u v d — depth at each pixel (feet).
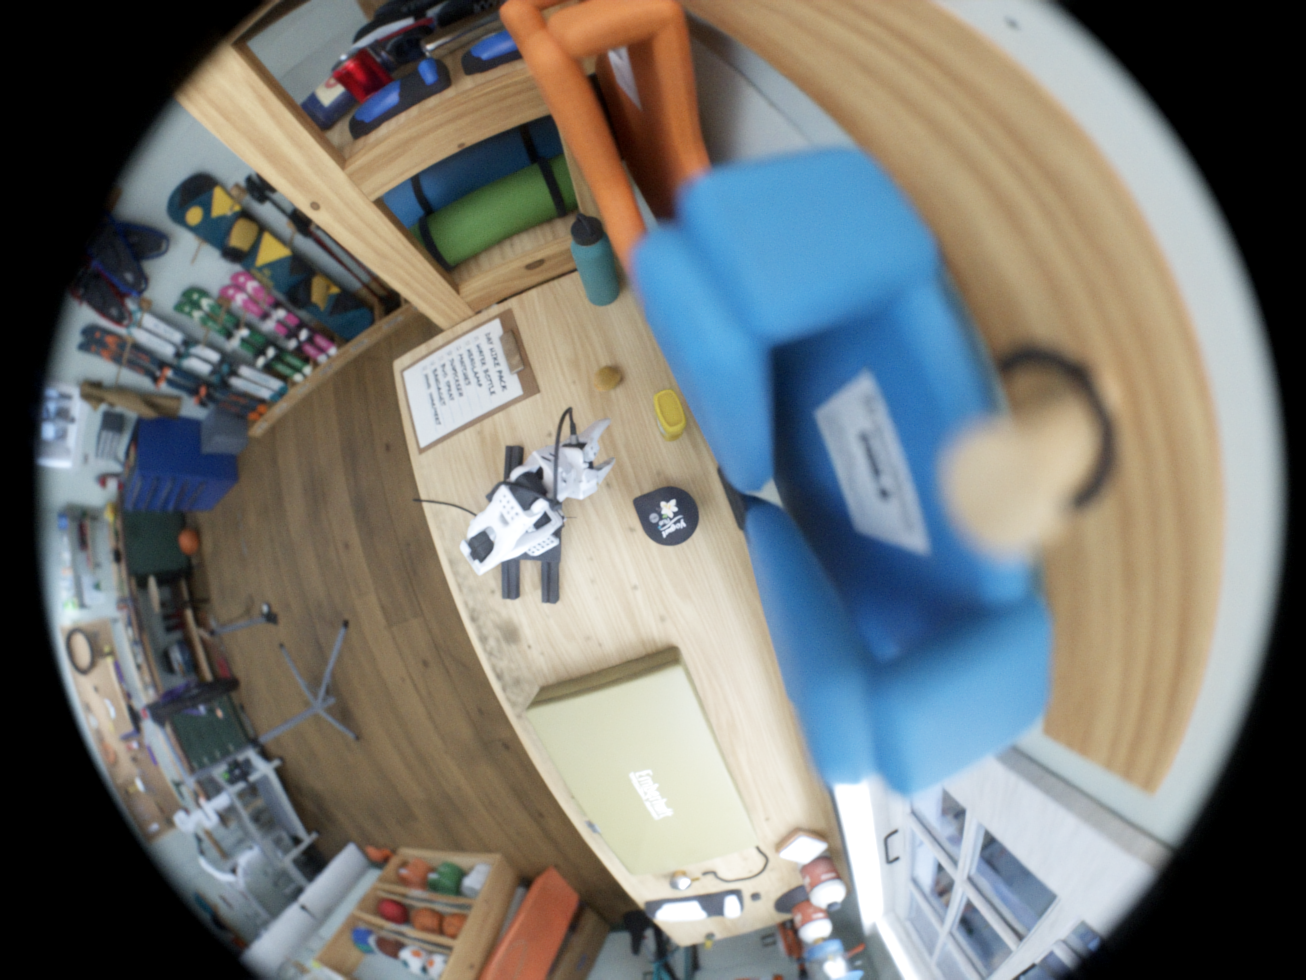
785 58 0.329
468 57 0.753
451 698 5.184
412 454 2.365
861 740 0.280
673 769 1.959
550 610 2.332
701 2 0.331
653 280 0.311
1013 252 0.238
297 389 5.046
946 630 0.288
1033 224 0.191
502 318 2.390
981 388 0.259
